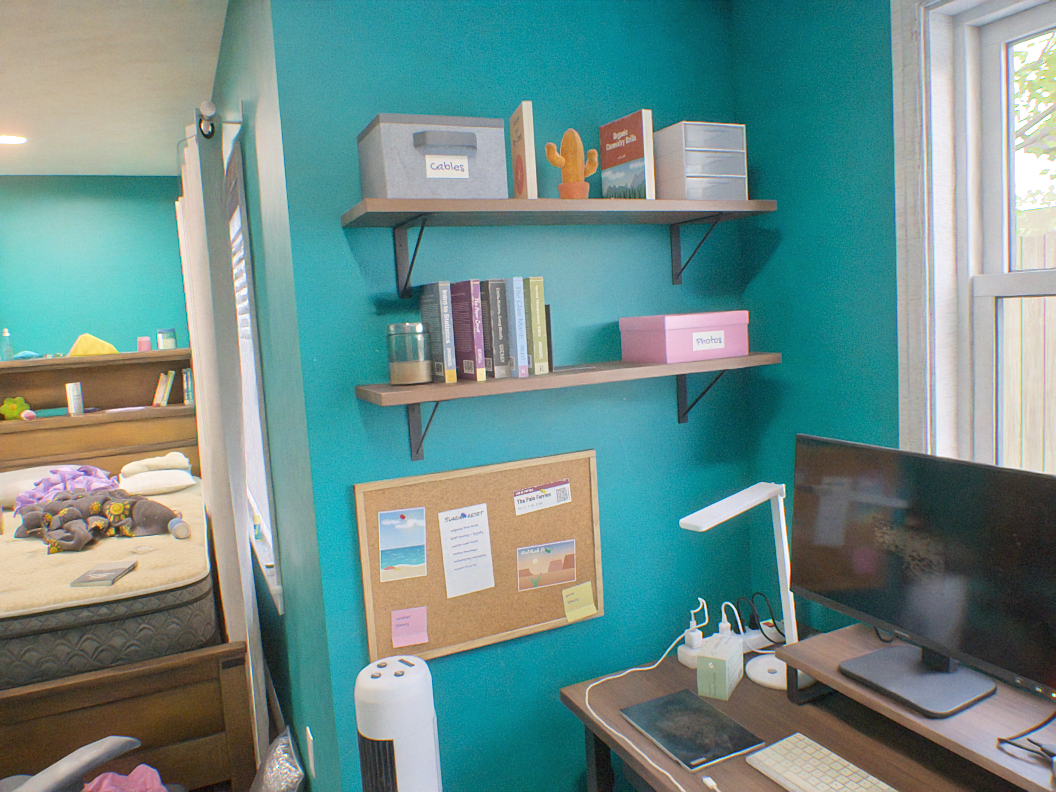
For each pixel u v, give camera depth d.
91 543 2.935
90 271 4.306
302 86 1.484
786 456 1.875
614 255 1.799
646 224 1.830
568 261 1.750
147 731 2.429
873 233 1.580
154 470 3.865
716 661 1.518
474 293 1.479
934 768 1.254
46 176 4.185
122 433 4.210
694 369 1.647
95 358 4.107
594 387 1.800
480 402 1.682
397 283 1.588
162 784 2.374
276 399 1.965
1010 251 1.446
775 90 1.787
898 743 1.332
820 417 1.762
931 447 1.505
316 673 1.791
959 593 1.204
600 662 1.857
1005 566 1.135
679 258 1.870
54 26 2.205
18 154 3.680
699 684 1.542
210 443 2.389
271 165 1.640
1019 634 1.116
